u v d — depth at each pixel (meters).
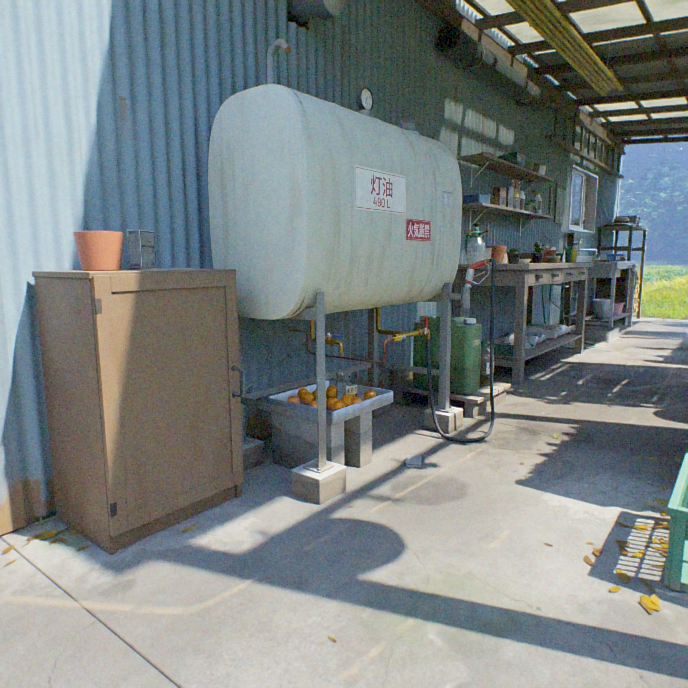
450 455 2.250
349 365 2.894
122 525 1.496
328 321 2.745
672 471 2.065
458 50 3.235
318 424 1.830
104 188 1.765
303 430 2.036
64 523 1.674
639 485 1.939
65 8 1.609
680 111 5.471
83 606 1.275
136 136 1.838
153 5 1.834
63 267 1.673
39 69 1.580
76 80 1.664
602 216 6.924
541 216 4.504
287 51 1.835
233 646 1.140
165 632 1.184
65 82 1.635
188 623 1.213
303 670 1.072
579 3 3.262
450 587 1.341
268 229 1.773
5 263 1.556
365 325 3.004
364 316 2.990
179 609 1.262
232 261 1.911
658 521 1.663
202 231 2.087
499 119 4.170
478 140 3.908
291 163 1.680
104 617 1.236
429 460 2.195
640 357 4.473
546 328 4.451
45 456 1.689
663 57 4.014
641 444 2.369
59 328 1.527
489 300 4.333
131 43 1.796
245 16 2.158
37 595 1.319
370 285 2.025
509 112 4.306
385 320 3.152
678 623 1.203
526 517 1.703
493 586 1.344
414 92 3.161
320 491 1.792
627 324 6.754
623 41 4.000
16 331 1.596
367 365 2.803
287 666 1.082
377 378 2.860
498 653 1.115
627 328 6.362
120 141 1.796
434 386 2.928
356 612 1.248
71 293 1.453
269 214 1.762
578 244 5.664
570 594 1.310
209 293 1.668
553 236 5.439
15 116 1.543
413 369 2.688
